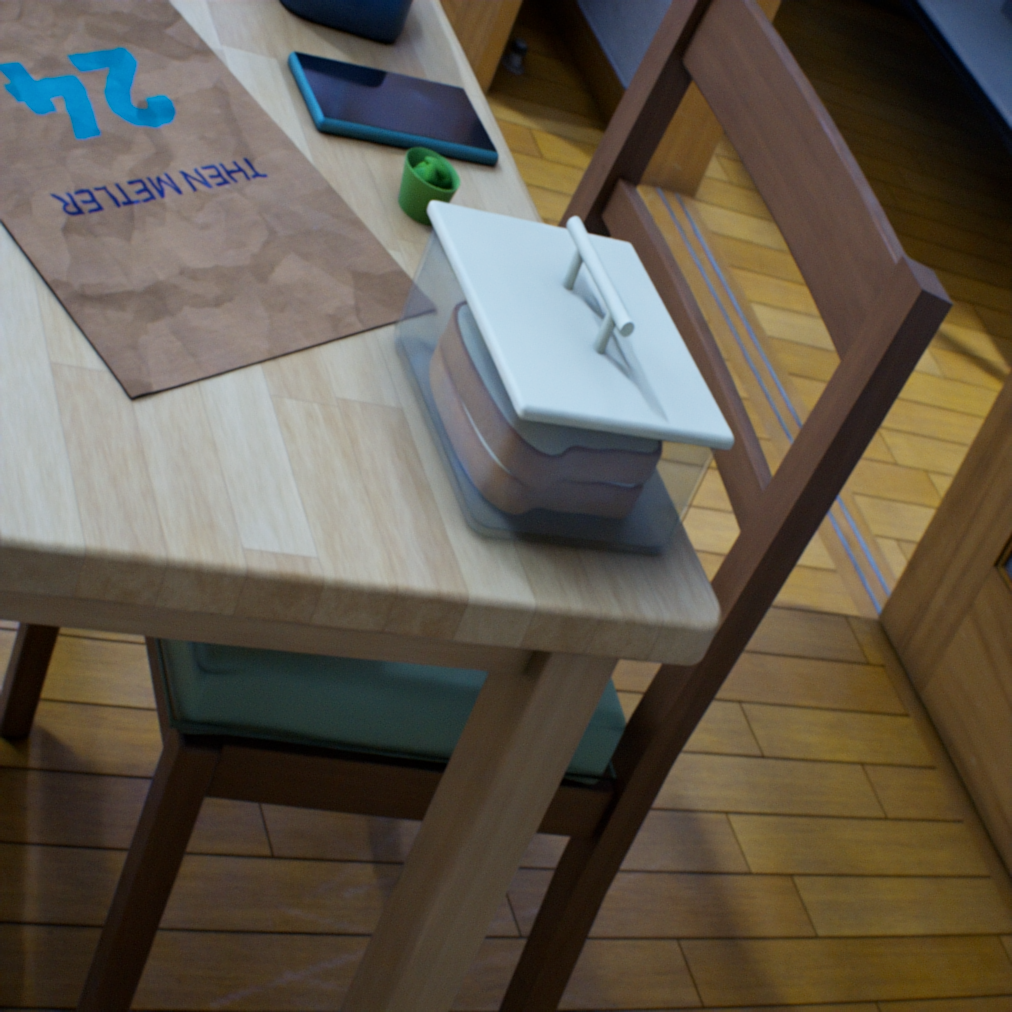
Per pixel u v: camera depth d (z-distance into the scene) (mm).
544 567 1070
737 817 2219
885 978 2147
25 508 908
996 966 2254
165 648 1348
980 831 2418
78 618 1001
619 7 3306
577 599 1065
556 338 1072
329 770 1381
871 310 1331
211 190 1166
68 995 1632
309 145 1259
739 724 2339
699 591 1125
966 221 3794
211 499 977
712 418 1093
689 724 1465
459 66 1440
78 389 985
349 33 1394
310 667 1330
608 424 1042
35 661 1749
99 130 1154
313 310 1131
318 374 1093
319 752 1375
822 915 2171
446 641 1111
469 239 1100
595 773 1471
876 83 4080
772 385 2943
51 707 1843
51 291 1029
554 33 3455
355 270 1180
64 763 1804
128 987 1436
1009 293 3653
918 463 3007
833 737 2411
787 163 1471
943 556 2530
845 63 4071
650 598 1098
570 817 1494
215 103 1237
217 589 954
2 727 1782
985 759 2431
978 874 2360
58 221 1071
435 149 1324
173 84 1229
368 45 1394
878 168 3755
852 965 2137
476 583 1033
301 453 1037
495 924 1929
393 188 1272
